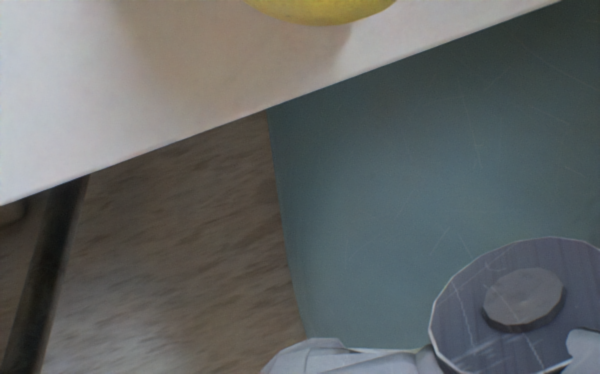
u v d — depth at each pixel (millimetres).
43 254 867
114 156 371
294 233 548
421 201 474
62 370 937
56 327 965
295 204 543
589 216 441
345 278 516
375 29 357
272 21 350
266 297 923
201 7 344
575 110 437
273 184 991
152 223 1004
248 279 938
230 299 932
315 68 362
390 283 497
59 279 863
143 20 343
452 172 463
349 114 492
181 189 1017
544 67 439
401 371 84
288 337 894
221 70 358
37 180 373
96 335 949
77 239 1017
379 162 482
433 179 468
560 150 442
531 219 451
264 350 894
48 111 358
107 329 949
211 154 1032
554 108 440
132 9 341
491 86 448
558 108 439
